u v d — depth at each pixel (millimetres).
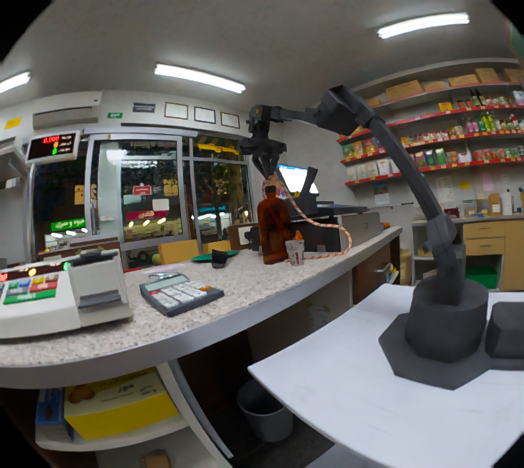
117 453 160
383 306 367
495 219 1038
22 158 222
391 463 59
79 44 509
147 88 1681
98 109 1251
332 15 989
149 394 195
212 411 772
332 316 591
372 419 121
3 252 214
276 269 471
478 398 68
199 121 2281
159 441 269
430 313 176
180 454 242
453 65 974
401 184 2112
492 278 1107
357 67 1793
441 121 1506
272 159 535
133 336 177
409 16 709
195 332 211
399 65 1575
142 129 1712
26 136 693
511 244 906
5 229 227
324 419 139
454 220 1396
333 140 2722
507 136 834
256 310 277
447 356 145
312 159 3052
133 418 157
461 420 59
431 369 147
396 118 1958
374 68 1756
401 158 221
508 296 184
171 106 1991
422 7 500
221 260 580
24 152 731
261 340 900
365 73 1896
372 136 2202
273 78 2069
